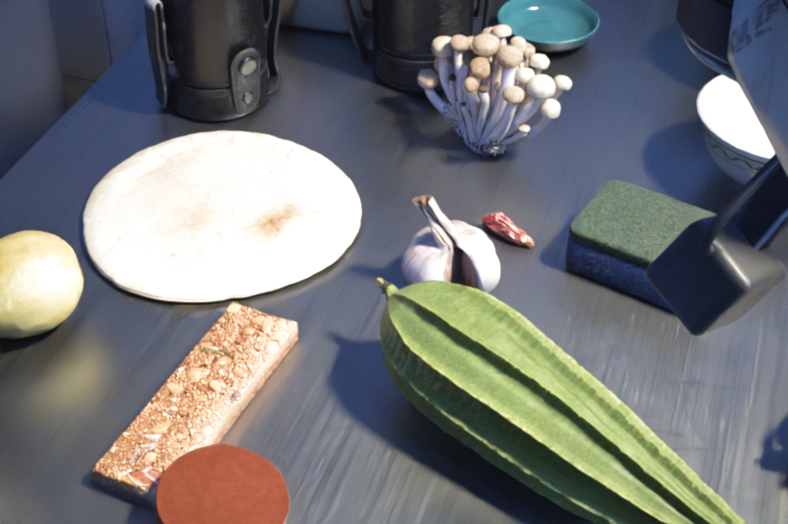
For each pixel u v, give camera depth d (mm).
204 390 659
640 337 708
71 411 664
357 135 869
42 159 847
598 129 874
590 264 740
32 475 630
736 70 217
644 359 694
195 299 727
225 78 856
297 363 692
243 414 662
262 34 865
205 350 681
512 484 625
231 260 748
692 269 322
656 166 839
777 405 667
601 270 738
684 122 881
